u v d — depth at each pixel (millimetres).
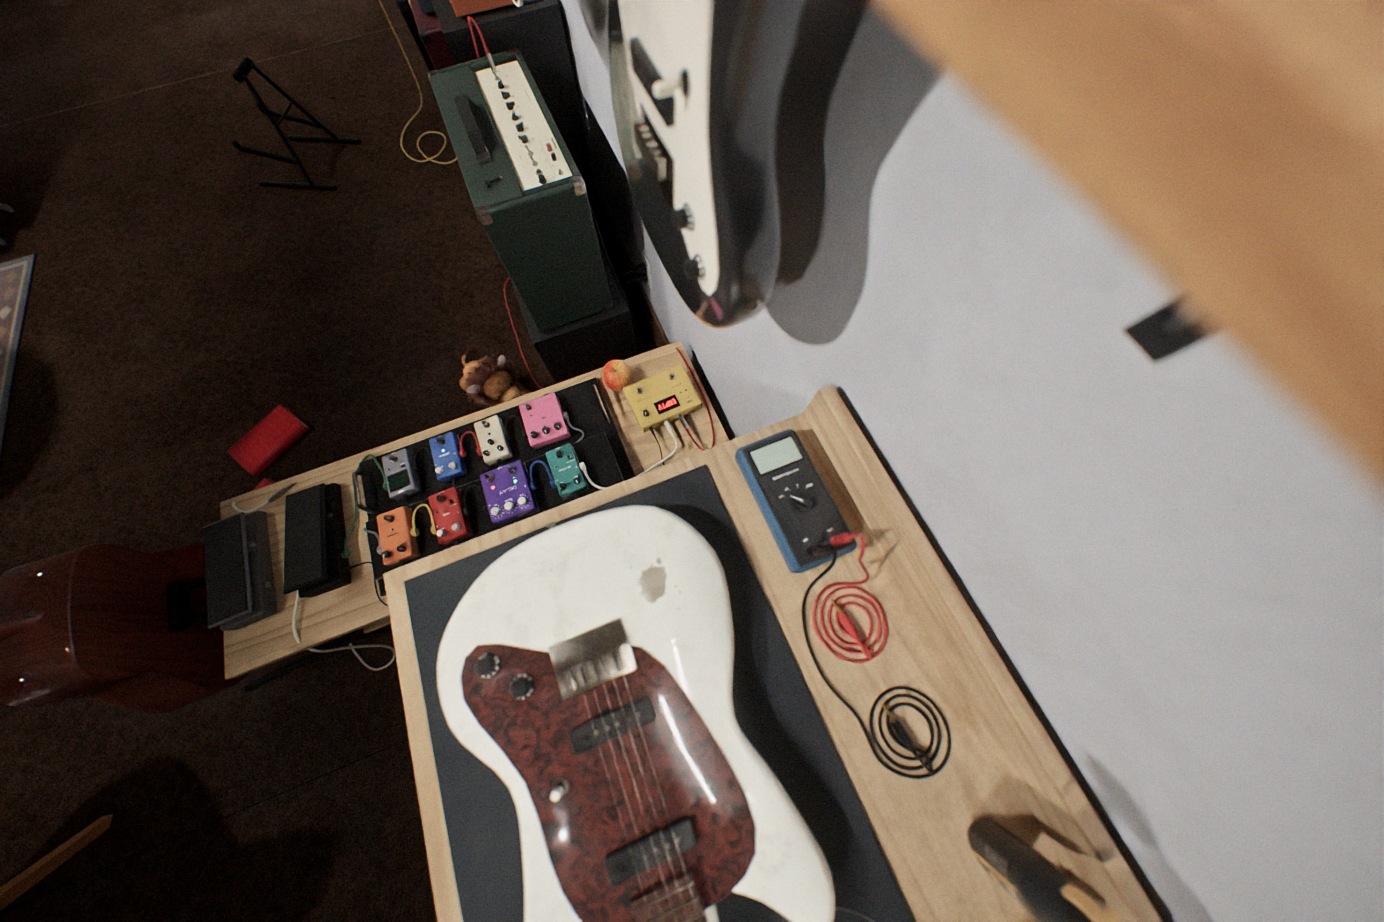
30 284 1861
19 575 806
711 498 533
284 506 1015
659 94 276
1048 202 245
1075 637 337
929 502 447
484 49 1129
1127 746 329
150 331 1759
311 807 1177
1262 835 261
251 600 882
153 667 900
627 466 1004
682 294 485
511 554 473
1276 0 50
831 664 469
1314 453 185
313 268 1852
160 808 1186
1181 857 320
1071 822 369
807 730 445
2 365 1714
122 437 1592
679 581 457
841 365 509
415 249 1873
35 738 1255
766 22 216
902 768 431
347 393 1630
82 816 1185
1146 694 299
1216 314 58
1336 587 194
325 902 1106
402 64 2341
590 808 389
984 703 426
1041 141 70
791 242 513
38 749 1245
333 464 1049
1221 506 222
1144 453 246
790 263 532
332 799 1182
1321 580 197
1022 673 410
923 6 79
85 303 1820
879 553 508
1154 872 349
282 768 1211
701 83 261
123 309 1803
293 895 1112
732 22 215
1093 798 383
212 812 1180
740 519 527
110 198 2039
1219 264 56
